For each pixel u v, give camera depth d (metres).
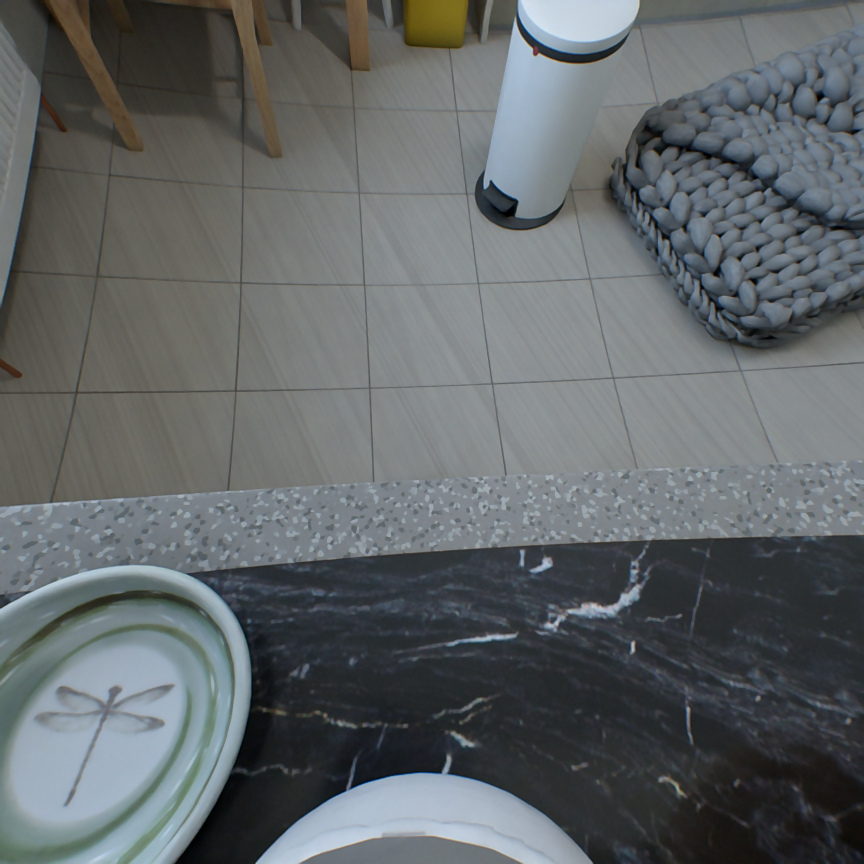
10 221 1.198
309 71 1.707
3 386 1.213
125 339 1.283
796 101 1.436
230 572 0.209
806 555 0.230
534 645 0.206
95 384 1.230
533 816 0.096
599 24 1.162
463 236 1.508
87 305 1.312
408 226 1.507
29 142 1.300
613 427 1.290
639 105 1.757
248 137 1.581
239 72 1.674
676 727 0.200
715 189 1.432
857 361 1.411
